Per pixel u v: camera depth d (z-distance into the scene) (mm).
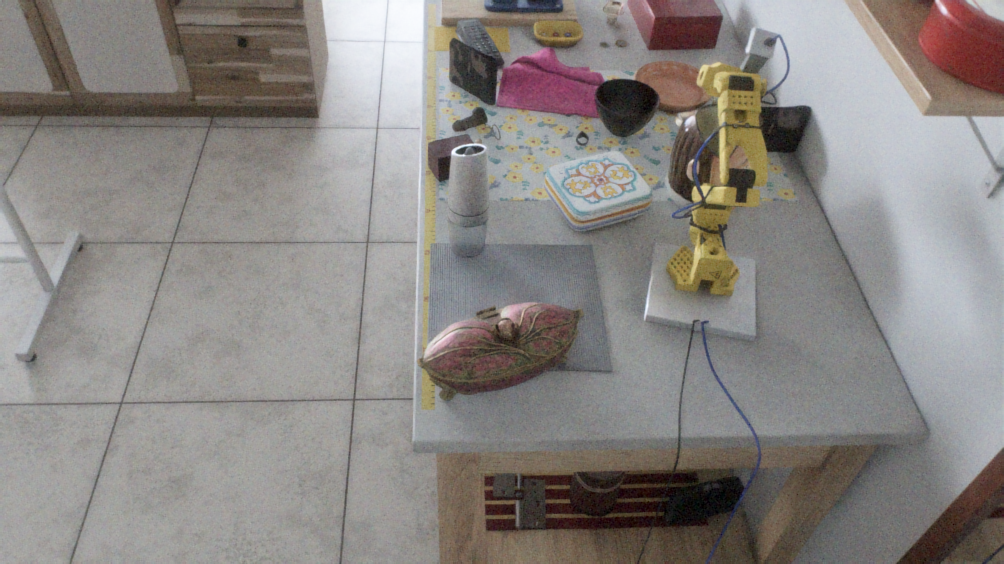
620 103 1562
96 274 2316
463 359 1058
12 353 2114
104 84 2704
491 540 1506
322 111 2898
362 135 2813
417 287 1254
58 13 2516
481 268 1284
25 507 1826
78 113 2804
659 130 1560
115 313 2221
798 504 1323
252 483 1892
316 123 2848
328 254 2413
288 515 1842
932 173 1108
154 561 1756
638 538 1522
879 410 1135
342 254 2415
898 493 1195
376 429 2008
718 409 1123
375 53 3174
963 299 1043
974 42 770
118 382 2068
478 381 1065
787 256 1338
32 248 2095
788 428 1107
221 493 1872
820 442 1116
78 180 2586
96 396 2036
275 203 2555
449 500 1246
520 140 1518
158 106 2802
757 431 1101
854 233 1319
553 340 1094
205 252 2395
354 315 2256
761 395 1143
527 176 1447
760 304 1262
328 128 2832
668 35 1738
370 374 2121
